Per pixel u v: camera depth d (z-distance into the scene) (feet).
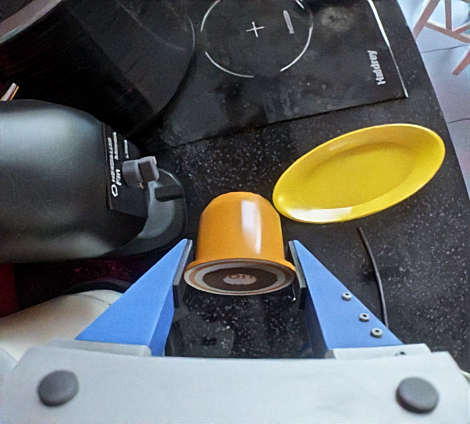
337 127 1.310
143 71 1.084
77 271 1.354
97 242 0.759
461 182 1.220
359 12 1.356
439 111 1.269
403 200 1.240
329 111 1.314
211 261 0.320
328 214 1.224
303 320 1.223
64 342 0.236
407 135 1.228
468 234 1.190
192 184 1.346
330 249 1.248
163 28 1.048
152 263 1.321
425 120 1.271
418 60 1.309
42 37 0.726
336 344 0.249
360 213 1.193
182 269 0.367
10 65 0.764
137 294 0.313
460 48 4.283
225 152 1.349
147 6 0.918
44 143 0.602
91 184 0.661
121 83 1.050
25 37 0.701
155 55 1.082
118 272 1.332
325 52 1.347
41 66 0.809
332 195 1.256
